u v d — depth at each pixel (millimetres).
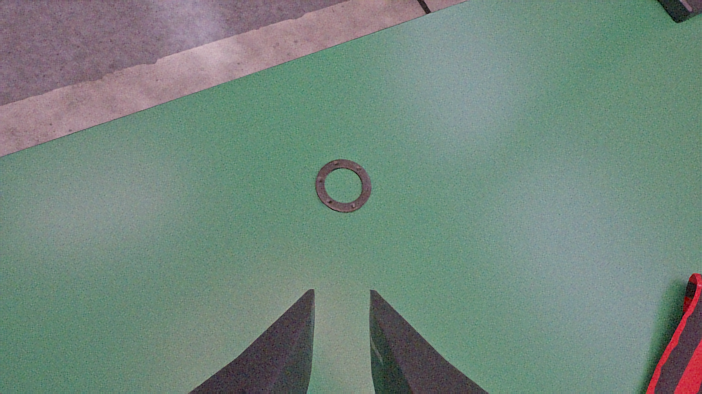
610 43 282
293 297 198
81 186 200
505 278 218
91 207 197
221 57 1080
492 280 216
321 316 197
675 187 253
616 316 220
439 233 220
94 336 180
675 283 232
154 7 1097
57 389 172
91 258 190
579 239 232
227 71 1070
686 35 295
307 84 236
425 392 77
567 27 281
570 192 240
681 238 242
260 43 1112
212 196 208
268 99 229
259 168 216
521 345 208
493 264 219
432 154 234
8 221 190
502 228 226
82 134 208
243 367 84
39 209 193
